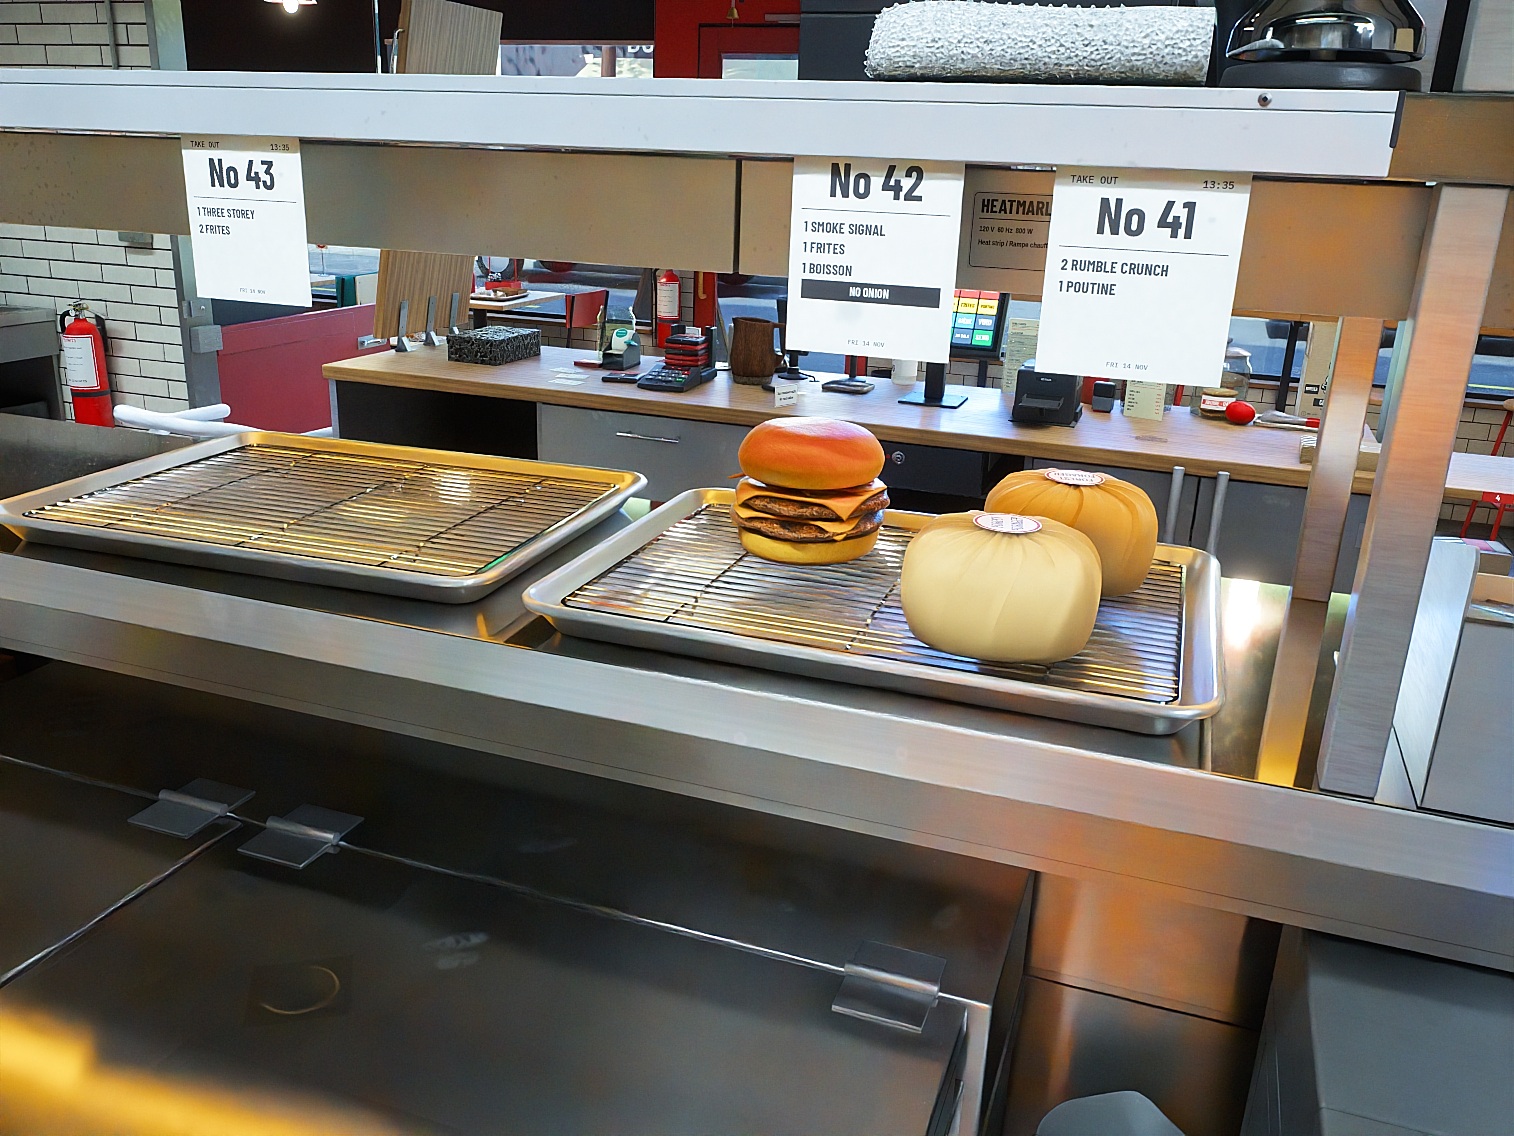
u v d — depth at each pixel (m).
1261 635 0.781
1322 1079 0.608
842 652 0.664
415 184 0.766
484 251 0.763
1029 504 0.765
